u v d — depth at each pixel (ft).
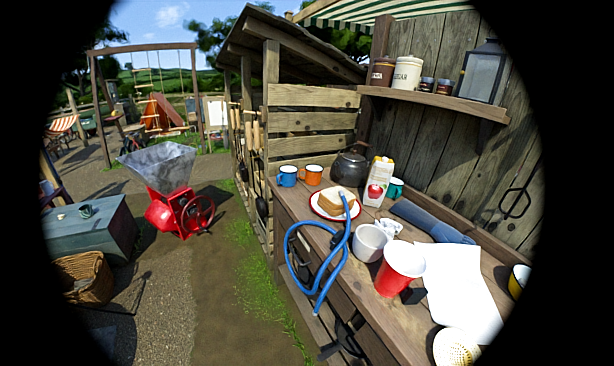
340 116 3.007
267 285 4.050
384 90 2.010
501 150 1.356
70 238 2.957
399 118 2.394
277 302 3.706
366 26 6.438
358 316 1.370
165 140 13.958
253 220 5.426
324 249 1.591
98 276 2.873
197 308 3.395
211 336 2.948
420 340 0.897
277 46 2.098
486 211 1.566
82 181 7.456
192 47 9.425
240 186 7.397
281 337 3.069
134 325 2.804
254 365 2.598
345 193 2.102
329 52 2.375
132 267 3.973
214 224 5.762
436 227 1.718
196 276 4.070
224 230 5.561
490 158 1.467
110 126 20.170
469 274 1.296
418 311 1.071
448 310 1.043
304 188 2.530
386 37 2.183
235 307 3.527
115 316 2.841
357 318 1.387
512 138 1.242
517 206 1.275
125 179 7.925
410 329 0.968
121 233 3.937
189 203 4.597
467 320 0.951
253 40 2.685
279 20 1.785
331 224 1.895
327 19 6.078
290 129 2.714
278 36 2.052
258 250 4.972
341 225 1.887
